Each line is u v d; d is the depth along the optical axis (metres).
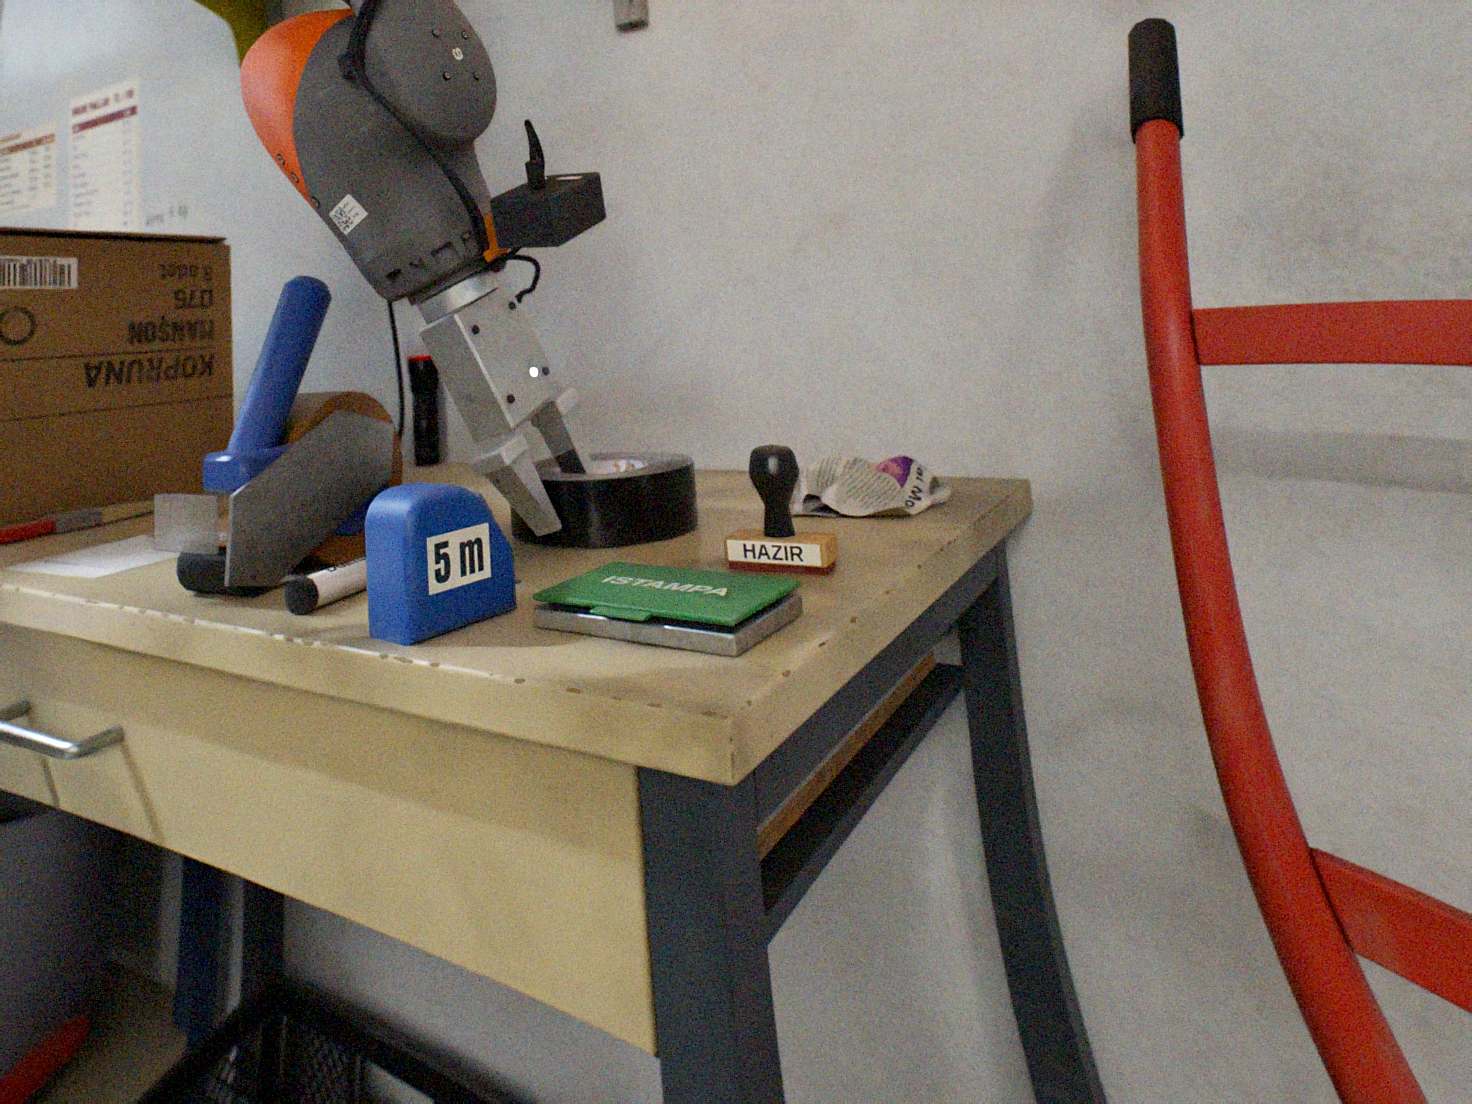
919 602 0.550
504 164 1.150
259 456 0.603
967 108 0.859
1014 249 0.831
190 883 1.297
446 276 0.654
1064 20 0.820
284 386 0.638
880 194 0.897
